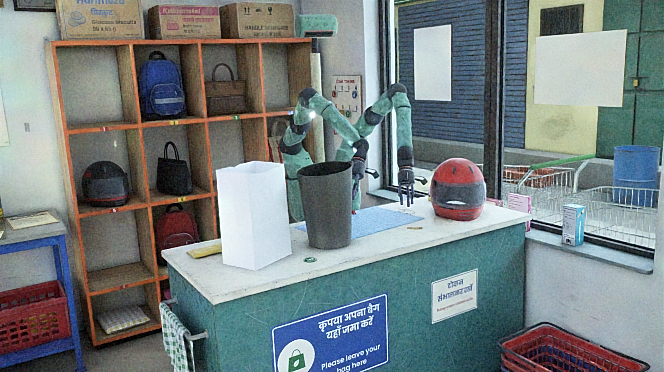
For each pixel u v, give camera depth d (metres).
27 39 3.119
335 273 1.976
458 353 2.386
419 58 3.186
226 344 1.789
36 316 2.955
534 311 2.568
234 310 1.786
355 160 2.453
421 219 2.453
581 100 2.363
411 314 2.204
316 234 2.088
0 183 3.154
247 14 3.419
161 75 3.300
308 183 2.008
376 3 3.386
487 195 2.860
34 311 2.947
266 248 1.947
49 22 3.164
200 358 1.974
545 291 2.499
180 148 3.664
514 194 2.614
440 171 2.468
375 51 3.435
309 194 2.027
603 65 2.258
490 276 2.421
